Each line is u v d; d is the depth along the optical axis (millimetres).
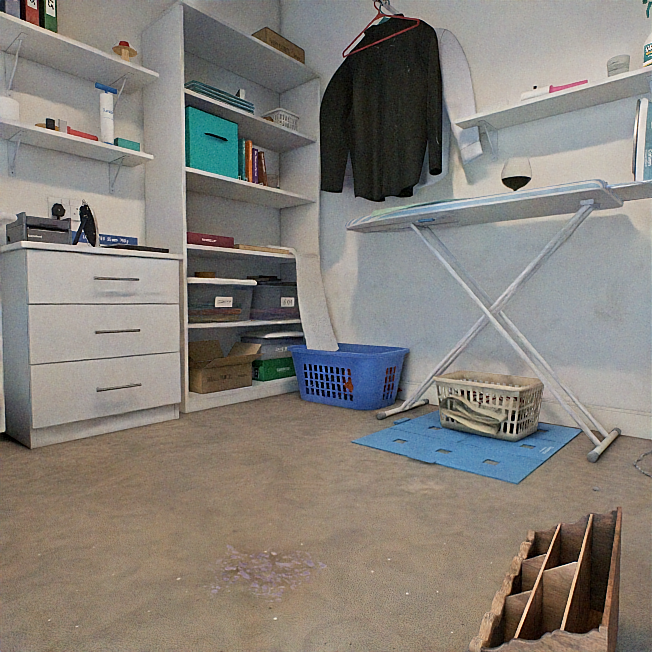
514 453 1533
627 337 1757
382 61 2113
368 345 2496
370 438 1701
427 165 2142
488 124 1978
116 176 2136
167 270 1930
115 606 770
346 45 2578
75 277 1664
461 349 1973
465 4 2123
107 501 1176
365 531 1022
